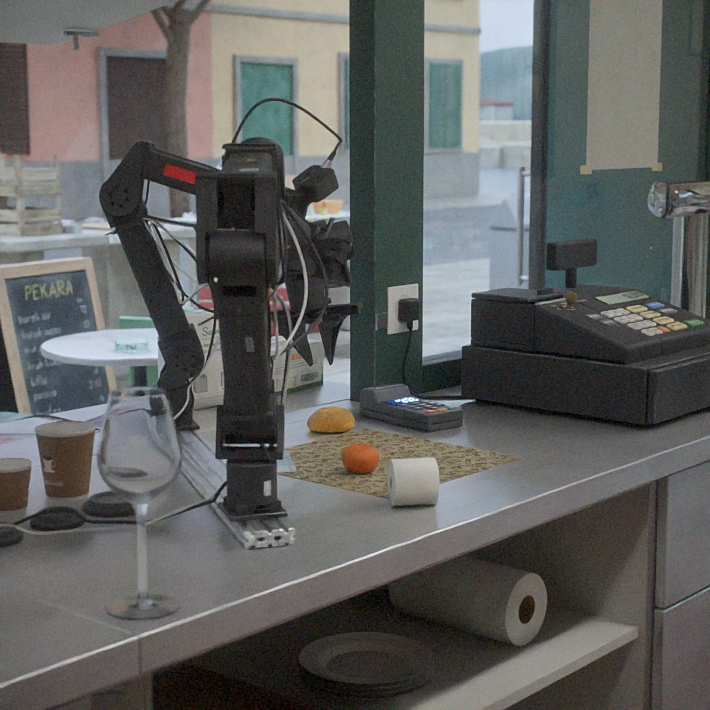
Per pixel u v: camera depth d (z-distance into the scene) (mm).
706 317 3342
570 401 2300
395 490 1741
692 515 2189
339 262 1775
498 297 2387
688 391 2276
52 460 1784
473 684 1934
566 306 2359
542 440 2142
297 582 1480
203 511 1747
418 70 2431
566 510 1875
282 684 1935
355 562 1550
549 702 2290
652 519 2133
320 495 1823
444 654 2045
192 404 2126
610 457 2031
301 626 2160
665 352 2328
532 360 2341
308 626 2160
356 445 1939
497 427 2236
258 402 1615
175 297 2099
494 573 2081
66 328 5279
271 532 1594
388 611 2227
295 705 1778
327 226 2126
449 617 2110
